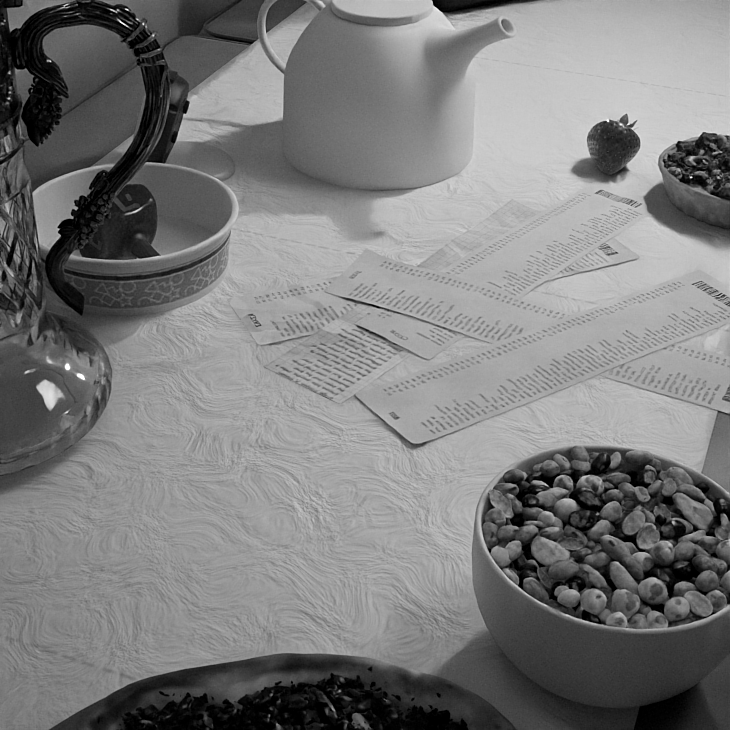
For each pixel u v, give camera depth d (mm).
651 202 949
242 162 993
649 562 533
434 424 718
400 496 667
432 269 860
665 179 937
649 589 516
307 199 944
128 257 841
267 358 770
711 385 755
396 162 947
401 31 926
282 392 741
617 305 828
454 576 618
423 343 784
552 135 1048
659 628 499
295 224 911
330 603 601
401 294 830
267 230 903
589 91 1128
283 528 644
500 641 541
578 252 883
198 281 815
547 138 1043
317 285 840
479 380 755
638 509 563
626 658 504
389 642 582
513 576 526
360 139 938
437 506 661
